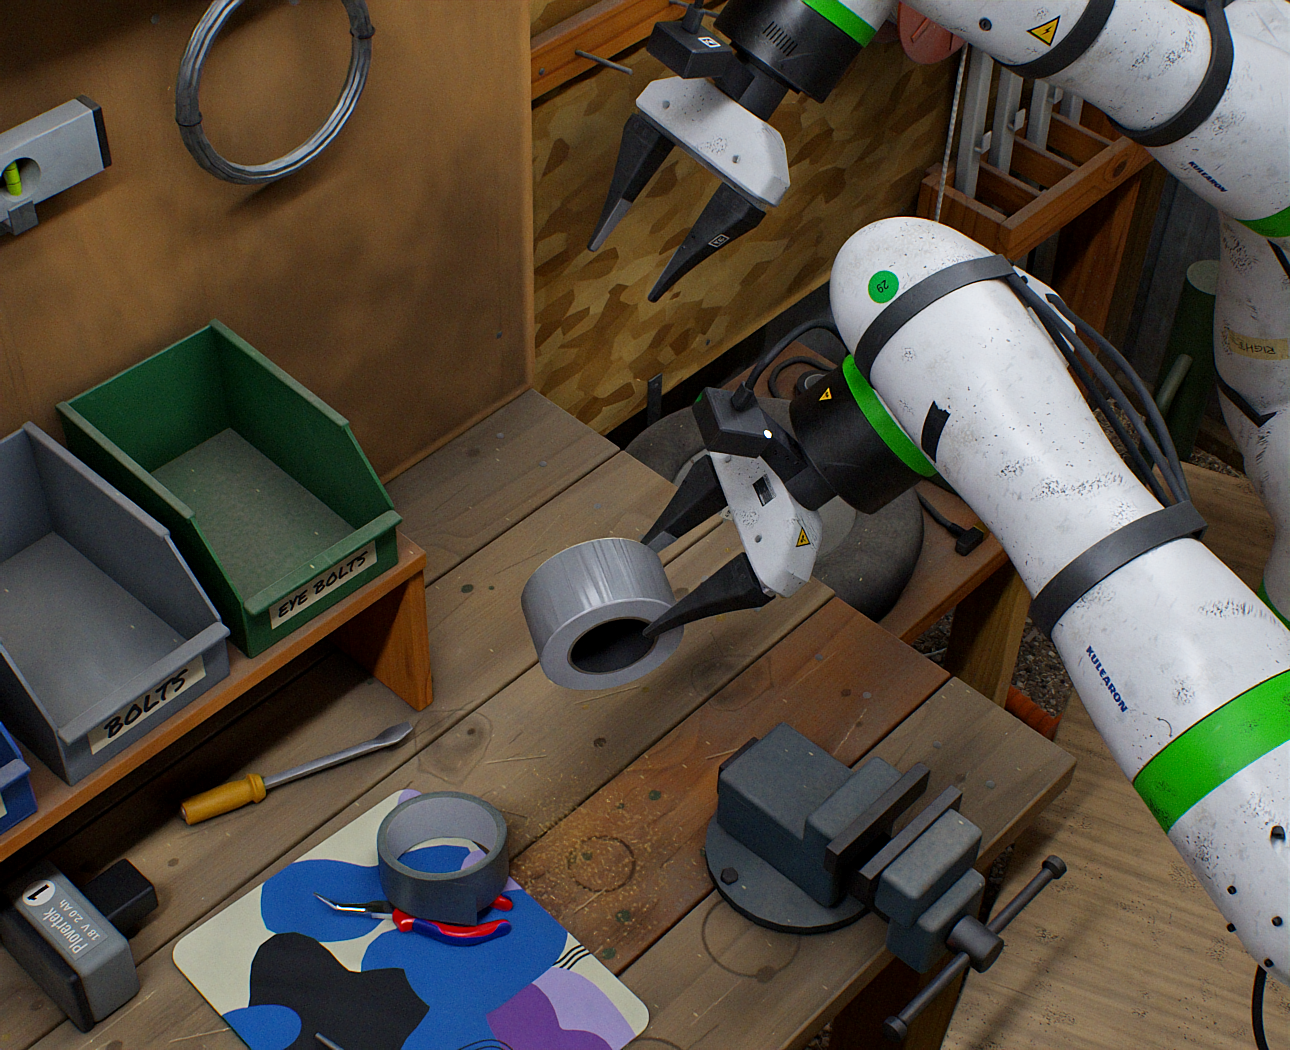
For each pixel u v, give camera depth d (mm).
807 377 2679
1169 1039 1726
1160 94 1434
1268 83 1459
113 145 1519
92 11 1440
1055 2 1356
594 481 2018
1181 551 1161
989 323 1225
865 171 2680
